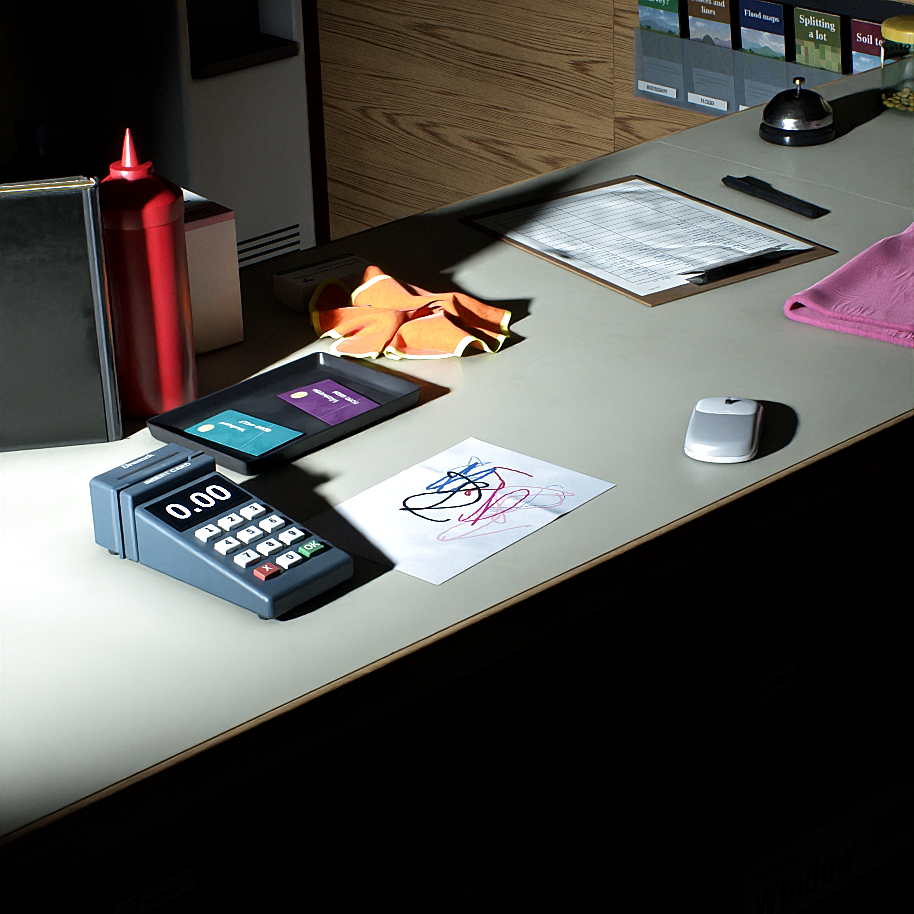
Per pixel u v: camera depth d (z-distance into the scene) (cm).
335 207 491.4
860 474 185.9
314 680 152.2
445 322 202.5
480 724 202.0
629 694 207.6
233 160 460.0
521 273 221.7
